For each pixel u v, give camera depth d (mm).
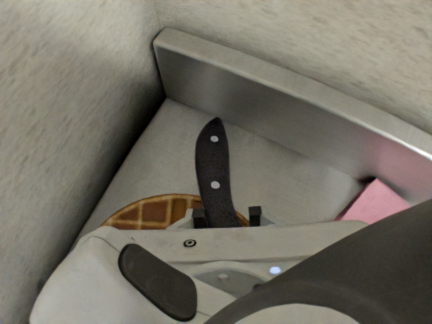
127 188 354
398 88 265
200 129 381
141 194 351
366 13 222
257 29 290
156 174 360
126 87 343
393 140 273
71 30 233
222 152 326
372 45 243
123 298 105
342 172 357
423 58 225
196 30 327
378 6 211
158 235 232
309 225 232
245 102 333
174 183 356
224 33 314
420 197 318
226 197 294
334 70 288
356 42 249
